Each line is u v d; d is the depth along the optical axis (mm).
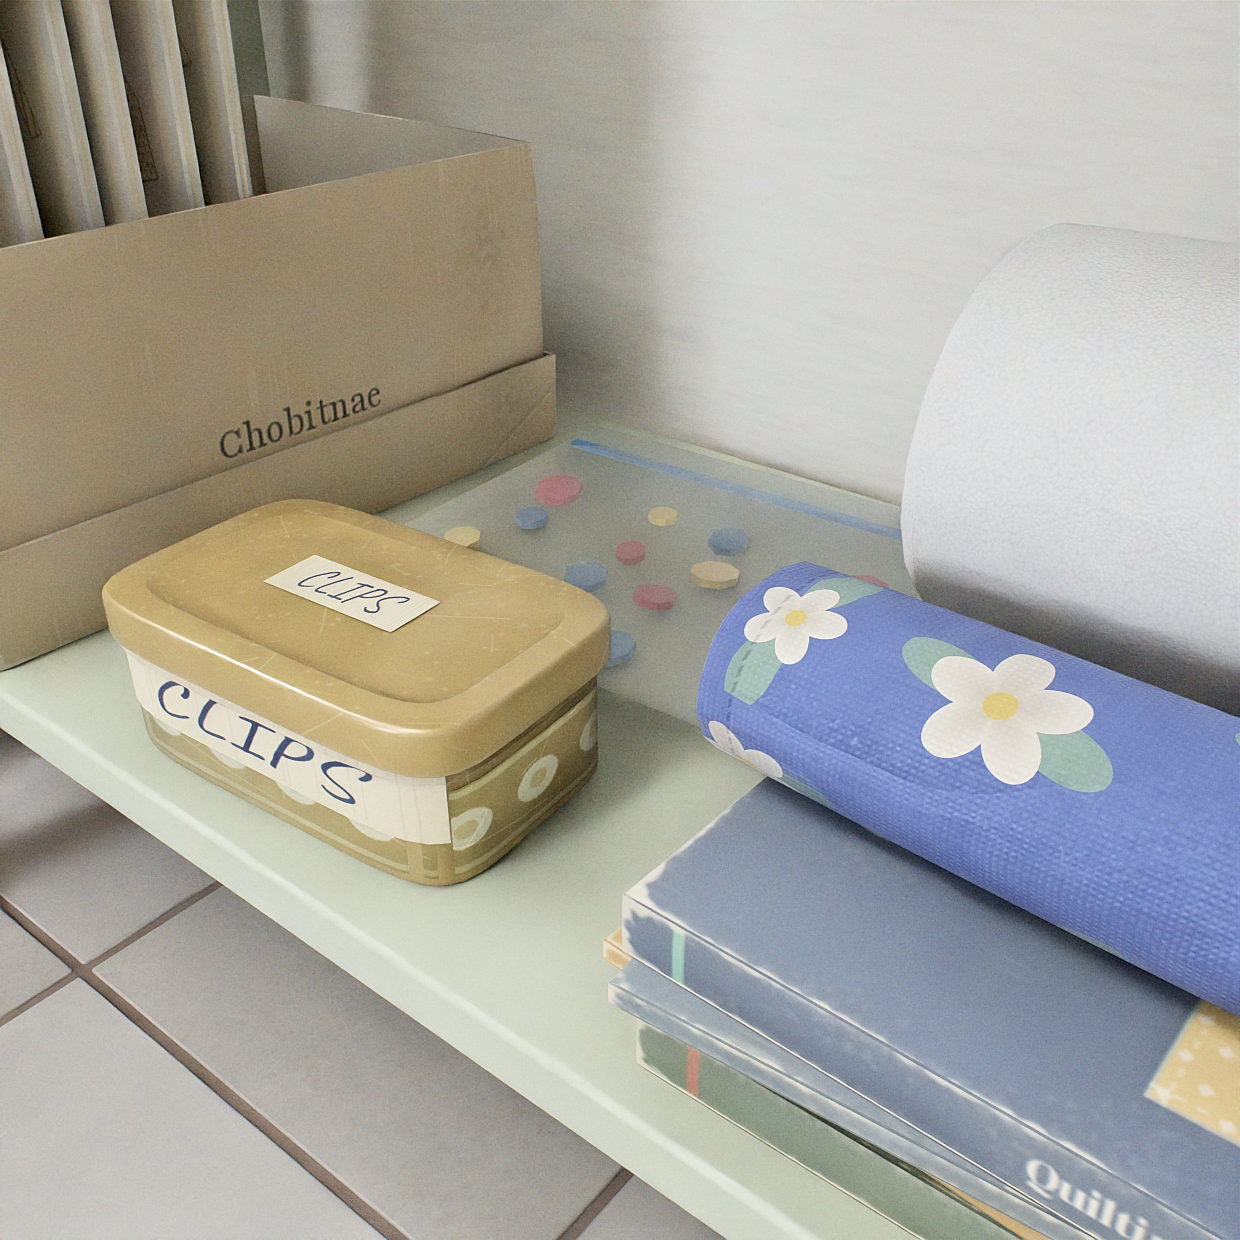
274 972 567
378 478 454
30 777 690
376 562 329
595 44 497
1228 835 193
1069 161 402
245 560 332
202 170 392
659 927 230
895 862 242
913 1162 206
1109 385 248
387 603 309
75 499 373
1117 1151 187
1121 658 265
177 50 358
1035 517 256
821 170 457
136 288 365
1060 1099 195
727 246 495
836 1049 212
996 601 275
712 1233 458
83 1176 479
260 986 560
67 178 351
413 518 457
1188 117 376
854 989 214
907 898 233
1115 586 252
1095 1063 201
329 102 604
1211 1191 181
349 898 288
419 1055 527
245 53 580
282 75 618
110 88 347
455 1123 499
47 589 372
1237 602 238
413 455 464
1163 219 391
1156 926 199
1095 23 382
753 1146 232
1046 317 259
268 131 562
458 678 285
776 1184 225
